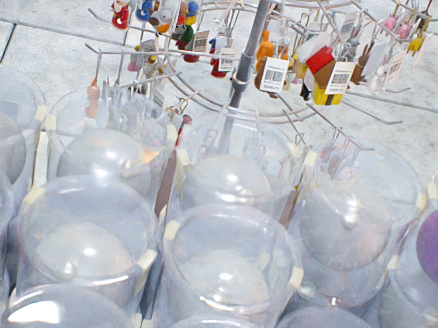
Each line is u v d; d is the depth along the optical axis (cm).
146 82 93.8
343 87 82.1
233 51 114.0
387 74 84.1
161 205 125.4
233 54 114.4
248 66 100.5
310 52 83.8
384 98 254.4
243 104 239.4
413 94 258.5
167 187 128.0
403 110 252.2
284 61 79.3
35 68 232.0
